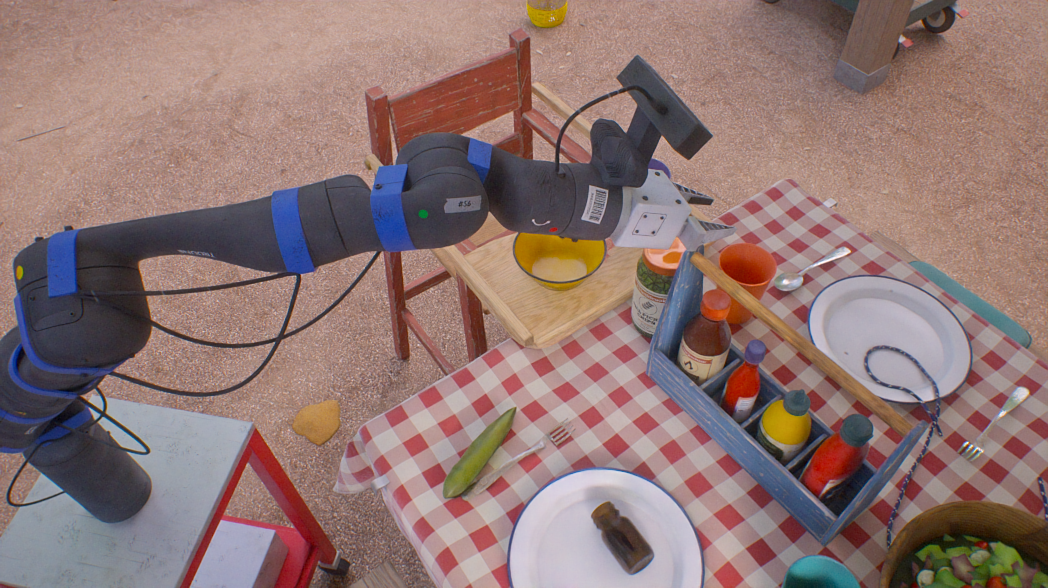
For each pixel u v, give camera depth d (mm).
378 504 1814
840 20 3233
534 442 1088
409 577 1695
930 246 2336
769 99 2861
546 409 1124
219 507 1121
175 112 2896
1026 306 2169
